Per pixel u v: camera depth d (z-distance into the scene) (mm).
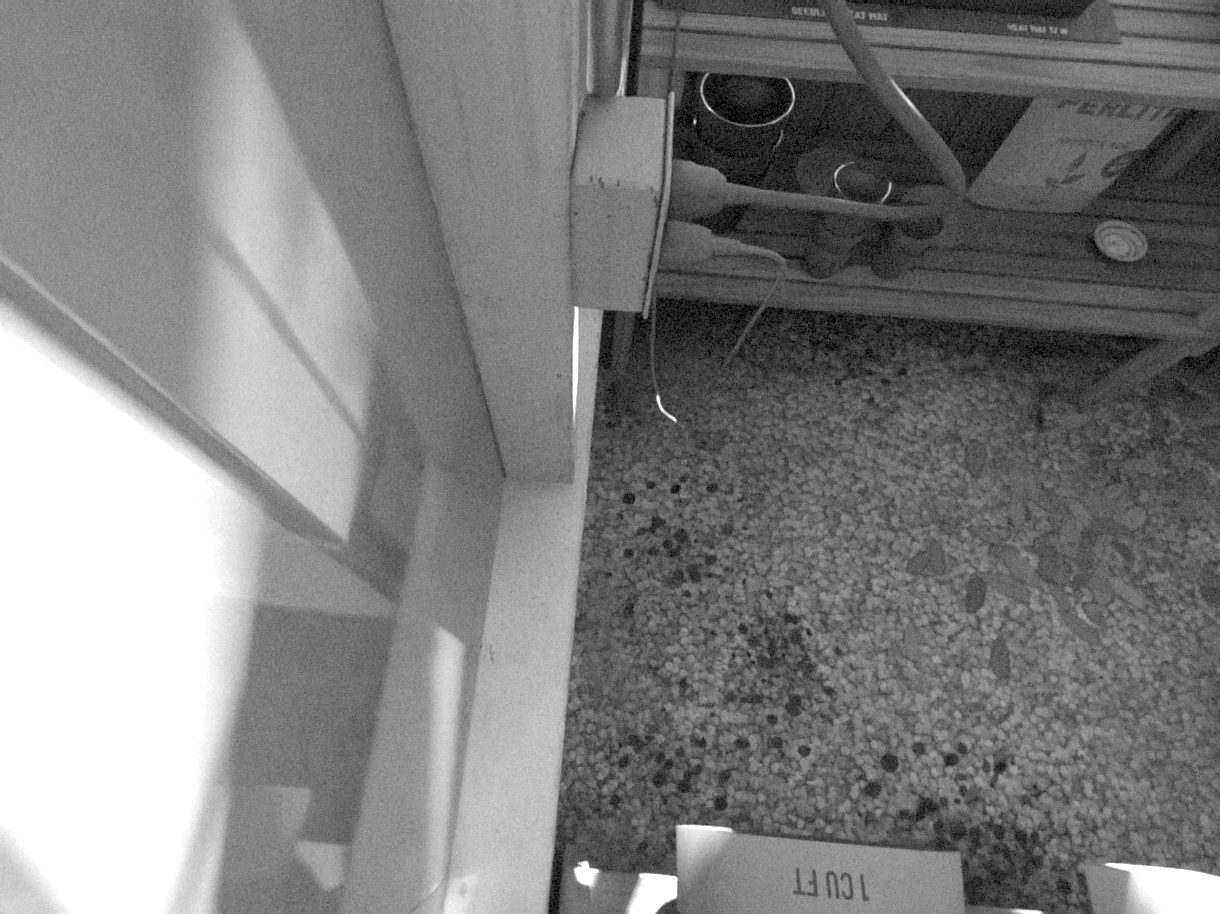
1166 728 1249
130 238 287
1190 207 1337
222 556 1106
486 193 366
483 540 1378
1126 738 1241
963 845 1167
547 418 622
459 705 1252
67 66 247
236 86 349
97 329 275
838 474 1440
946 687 1270
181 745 1215
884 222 1306
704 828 941
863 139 1421
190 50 311
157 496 587
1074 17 843
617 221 360
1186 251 1292
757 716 1243
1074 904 1135
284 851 1153
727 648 1291
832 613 1322
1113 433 1492
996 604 1335
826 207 375
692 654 1285
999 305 1233
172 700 1245
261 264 392
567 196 363
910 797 1195
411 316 701
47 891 1123
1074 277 1262
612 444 1457
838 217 1093
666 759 1211
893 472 1444
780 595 1334
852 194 1136
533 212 377
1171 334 1217
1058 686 1275
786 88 1081
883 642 1301
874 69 273
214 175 339
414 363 1258
